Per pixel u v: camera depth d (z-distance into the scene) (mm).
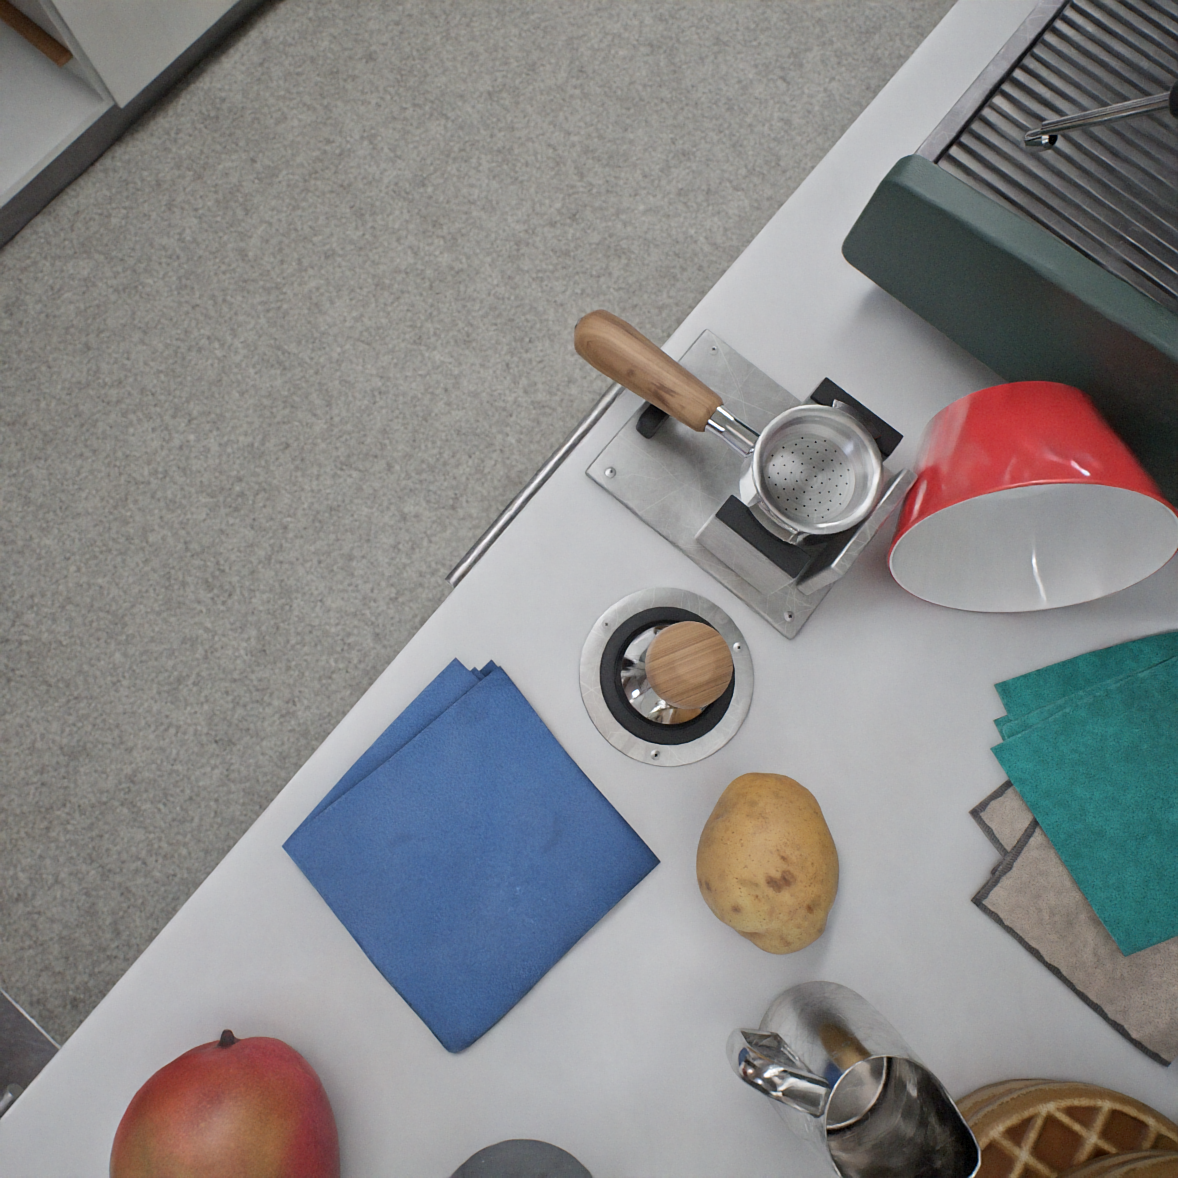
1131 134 471
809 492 475
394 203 1590
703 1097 467
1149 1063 477
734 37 1684
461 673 501
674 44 1677
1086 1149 433
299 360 1522
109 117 1553
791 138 1642
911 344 560
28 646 1408
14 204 1511
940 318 505
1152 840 471
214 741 1387
